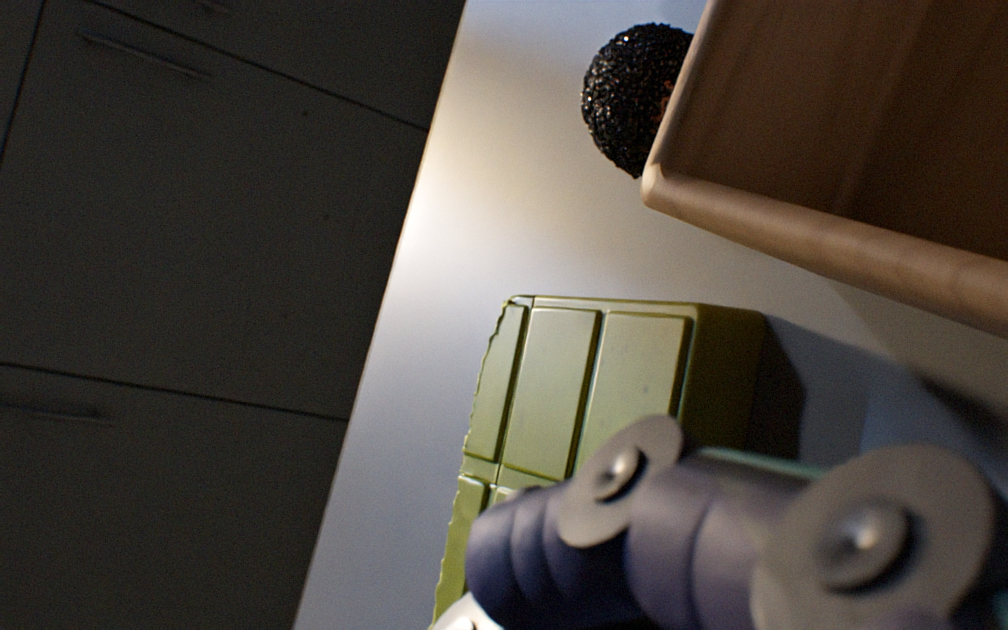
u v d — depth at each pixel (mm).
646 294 198
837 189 156
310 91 1367
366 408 283
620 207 211
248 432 1394
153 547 1340
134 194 1254
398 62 1437
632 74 174
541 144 241
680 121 136
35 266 1200
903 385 148
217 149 1305
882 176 152
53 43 1173
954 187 142
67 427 1251
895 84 154
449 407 248
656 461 59
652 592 54
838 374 158
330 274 1428
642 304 176
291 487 1446
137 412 1299
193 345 1328
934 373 144
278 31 1328
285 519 1448
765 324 171
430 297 268
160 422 1319
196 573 1382
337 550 278
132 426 1298
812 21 142
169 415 1324
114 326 1265
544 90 245
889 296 137
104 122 1220
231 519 1399
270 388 1402
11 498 1226
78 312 1237
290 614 1478
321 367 1443
